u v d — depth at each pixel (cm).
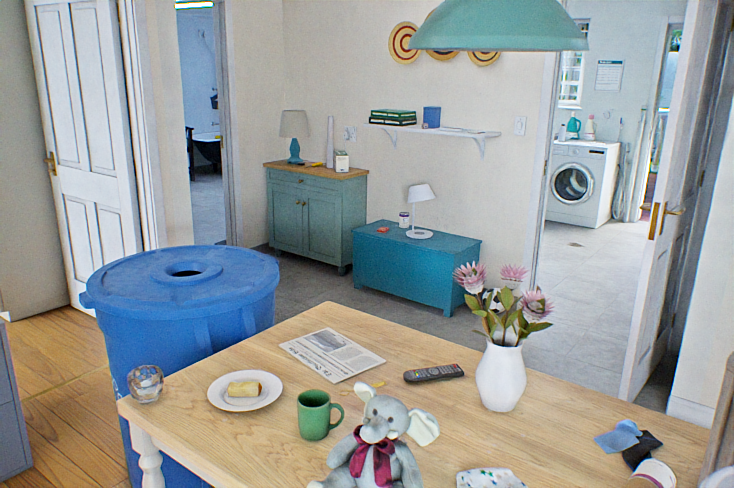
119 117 299.4
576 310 393.4
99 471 233.3
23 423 228.6
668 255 280.5
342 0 420.8
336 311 205.5
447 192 404.5
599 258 499.8
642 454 129.9
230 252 236.8
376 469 114.6
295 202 455.0
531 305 135.0
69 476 230.2
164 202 314.8
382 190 439.4
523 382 144.4
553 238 555.1
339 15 425.6
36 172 356.6
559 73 343.0
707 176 302.8
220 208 646.9
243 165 458.6
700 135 280.5
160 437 139.4
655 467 117.0
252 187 471.1
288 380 160.8
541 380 162.8
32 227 361.3
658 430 141.2
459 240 390.2
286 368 167.0
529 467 127.6
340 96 443.0
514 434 138.9
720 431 114.9
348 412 146.6
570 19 100.4
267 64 457.5
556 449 133.7
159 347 187.3
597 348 341.1
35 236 363.8
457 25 96.9
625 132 601.5
